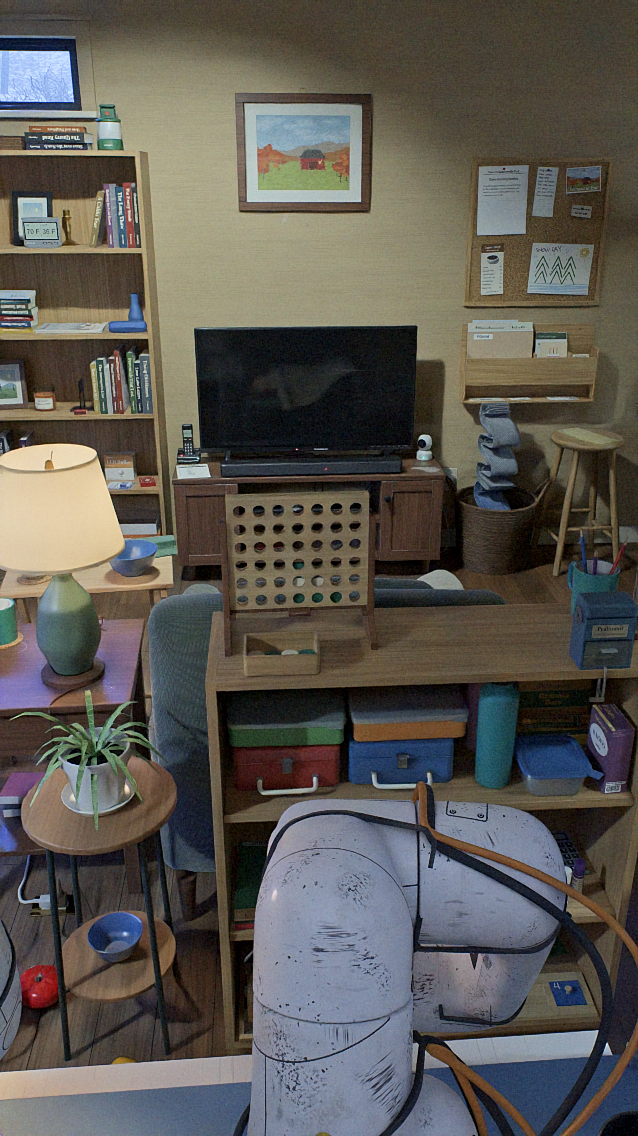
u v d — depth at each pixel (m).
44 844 1.695
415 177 3.966
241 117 3.809
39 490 1.965
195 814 2.121
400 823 0.508
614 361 4.338
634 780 1.722
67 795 1.804
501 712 1.675
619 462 4.534
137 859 2.338
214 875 2.445
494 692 1.675
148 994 2.088
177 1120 0.847
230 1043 1.880
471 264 4.113
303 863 0.448
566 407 4.408
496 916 0.505
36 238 3.728
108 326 3.882
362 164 3.911
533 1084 0.881
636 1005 2.064
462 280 4.146
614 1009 2.054
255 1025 0.444
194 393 4.258
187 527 4.090
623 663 1.609
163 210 3.947
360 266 4.092
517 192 4.009
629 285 4.206
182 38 3.705
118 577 2.665
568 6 3.757
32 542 1.987
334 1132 0.416
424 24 3.745
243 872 1.915
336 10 3.705
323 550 1.645
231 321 4.145
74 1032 1.995
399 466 4.062
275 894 0.440
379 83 3.817
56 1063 1.925
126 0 3.641
